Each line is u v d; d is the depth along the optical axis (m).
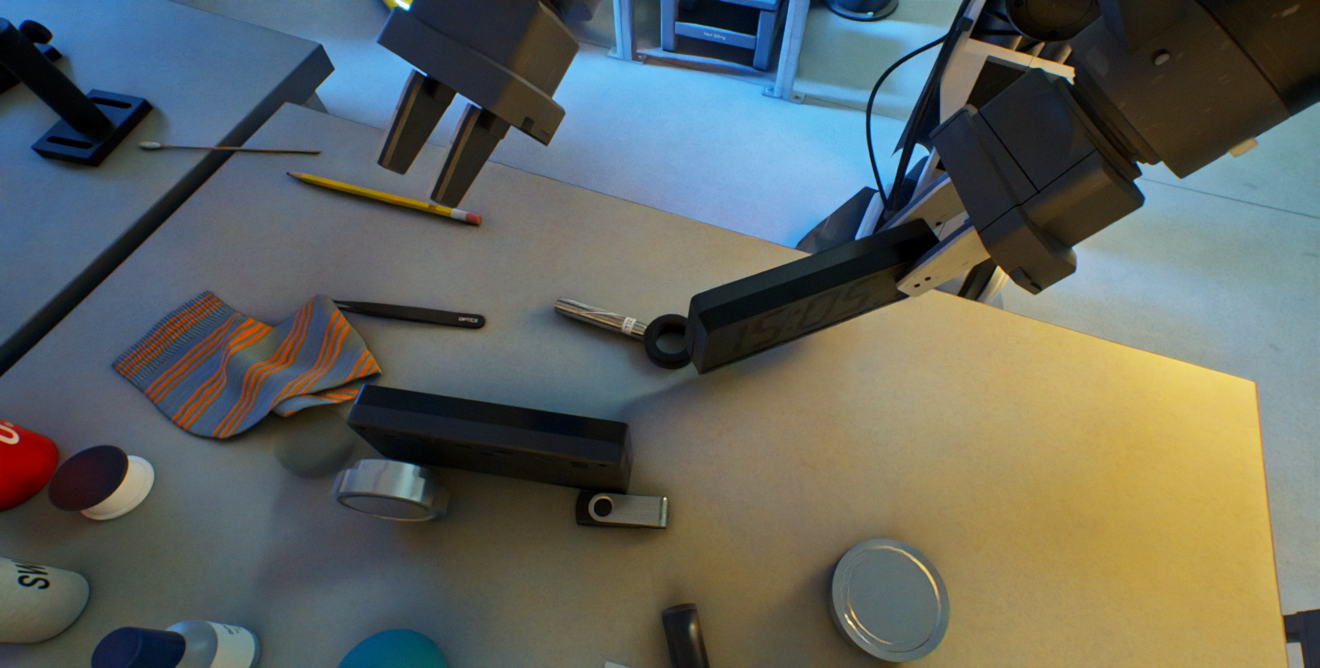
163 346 0.452
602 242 0.503
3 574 0.328
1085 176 0.307
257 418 0.414
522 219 0.515
